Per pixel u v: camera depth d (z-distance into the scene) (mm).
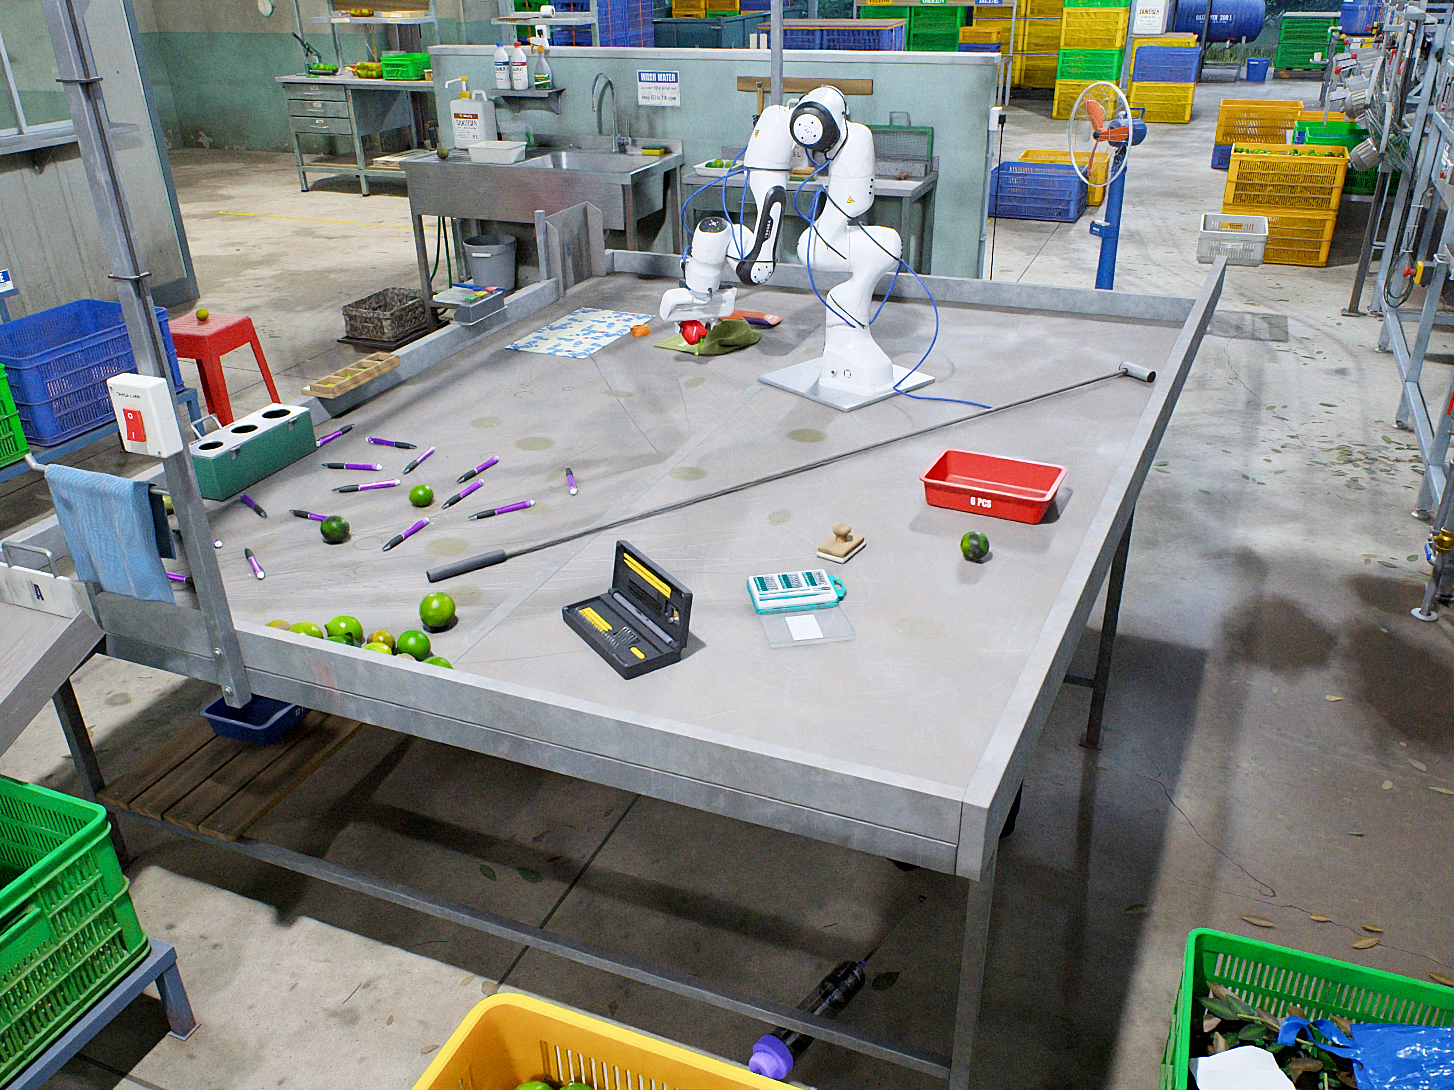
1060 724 2916
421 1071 2053
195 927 2365
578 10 9773
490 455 2678
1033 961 2247
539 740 1724
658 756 1644
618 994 2195
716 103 5304
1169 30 14705
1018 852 2514
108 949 2031
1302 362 5296
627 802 2683
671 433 2777
